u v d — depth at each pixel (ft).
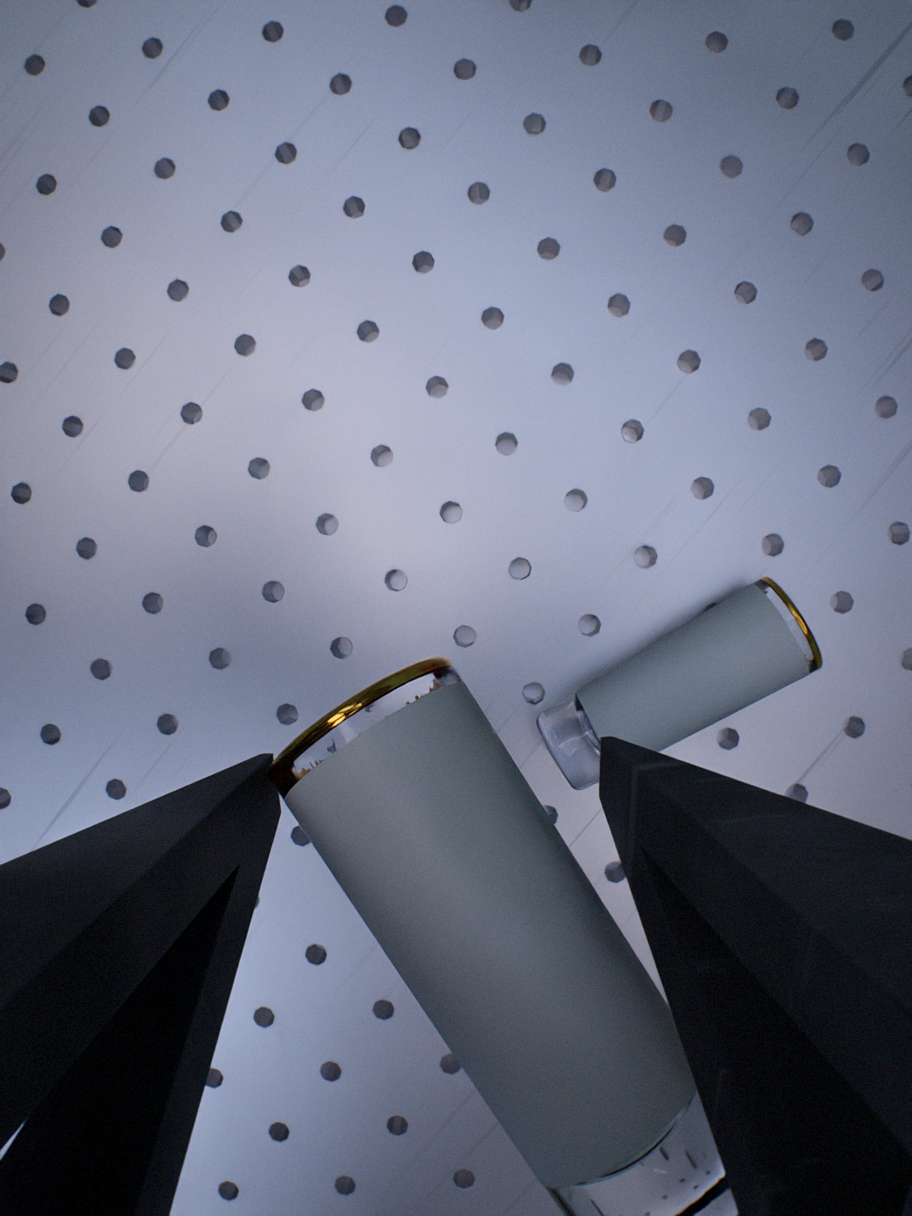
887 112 0.850
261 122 0.877
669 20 0.856
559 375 0.911
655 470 0.871
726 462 0.868
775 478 0.866
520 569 0.919
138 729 0.903
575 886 0.372
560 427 0.874
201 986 0.329
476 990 0.350
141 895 0.277
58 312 0.913
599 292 0.868
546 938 0.352
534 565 0.879
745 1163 0.282
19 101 0.888
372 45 0.870
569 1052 0.341
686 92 0.858
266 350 0.884
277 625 0.893
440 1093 0.901
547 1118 0.342
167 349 0.889
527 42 0.863
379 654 0.889
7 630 0.906
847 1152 0.277
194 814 0.334
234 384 0.887
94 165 0.886
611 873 0.913
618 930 0.380
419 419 0.880
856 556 0.865
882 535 0.863
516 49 0.864
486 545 0.881
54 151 0.888
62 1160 0.282
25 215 0.891
